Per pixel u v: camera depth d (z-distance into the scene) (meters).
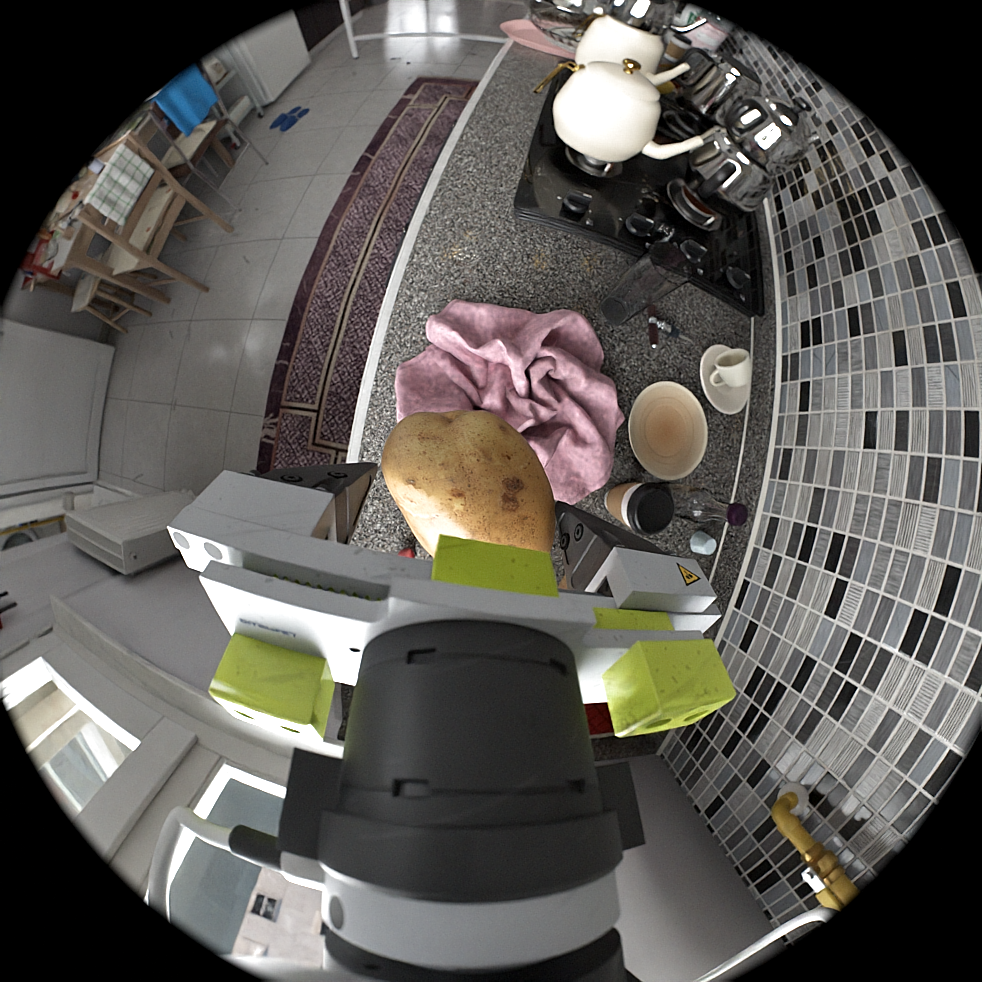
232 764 0.313
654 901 0.192
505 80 0.321
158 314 1.007
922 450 0.168
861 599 0.234
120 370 1.009
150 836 0.115
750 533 0.450
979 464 0.090
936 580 0.136
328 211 1.069
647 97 0.183
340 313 1.168
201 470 1.187
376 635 0.067
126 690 0.299
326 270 1.124
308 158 0.975
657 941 0.128
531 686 0.055
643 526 0.364
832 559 0.292
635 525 0.368
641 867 0.255
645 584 0.099
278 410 1.198
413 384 0.391
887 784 0.097
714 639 0.473
